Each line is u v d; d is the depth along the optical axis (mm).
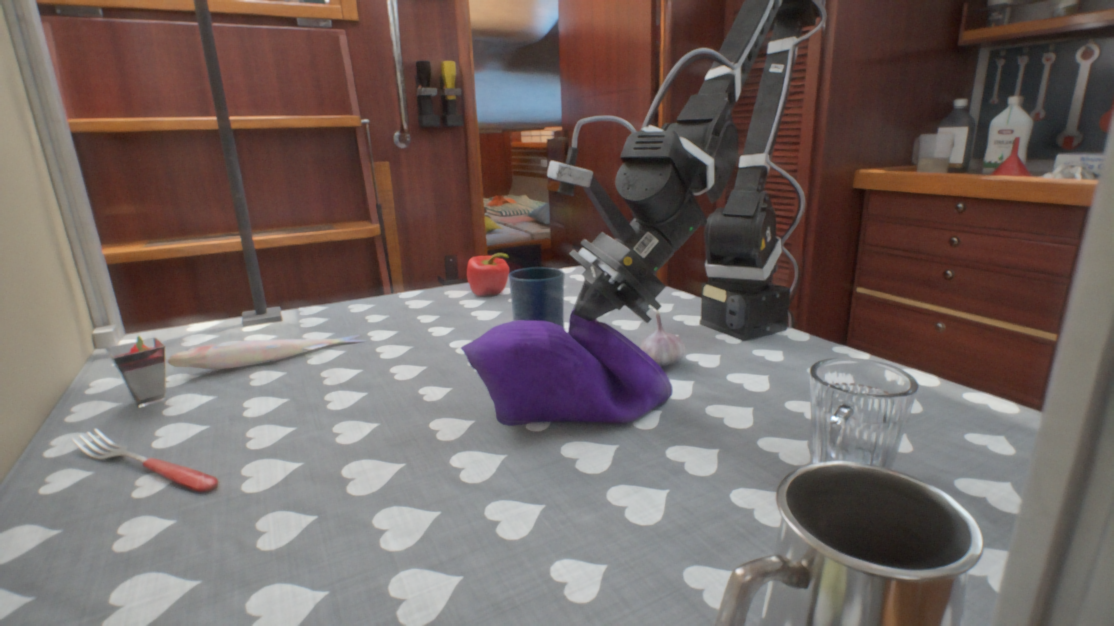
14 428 567
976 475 493
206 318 1381
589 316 612
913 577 226
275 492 497
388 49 1562
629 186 552
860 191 1924
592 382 579
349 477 517
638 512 458
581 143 2507
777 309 835
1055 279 1473
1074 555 108
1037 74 1891
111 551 429
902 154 1980
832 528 317
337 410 646
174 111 1356
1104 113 1758
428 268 1768
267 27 1401
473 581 392
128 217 1323
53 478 527
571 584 387
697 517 450
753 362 746
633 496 479
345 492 495
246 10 1376
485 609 368
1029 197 1462
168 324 1346
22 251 667
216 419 633
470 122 1702
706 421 599
